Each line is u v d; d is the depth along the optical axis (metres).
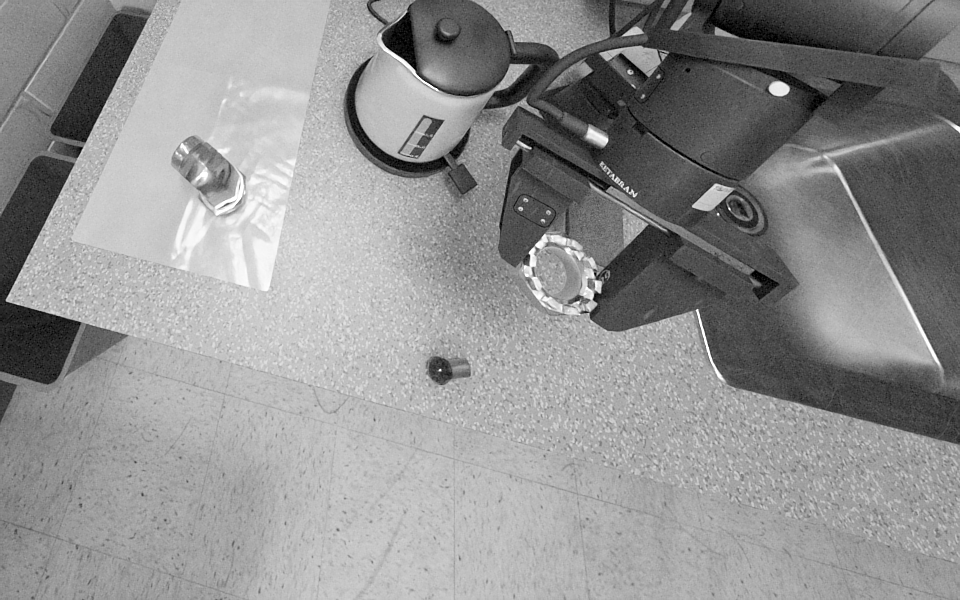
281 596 0.905
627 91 0.476
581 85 0.533
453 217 0.526
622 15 0.715
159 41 0.650
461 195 0.541
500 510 0.991
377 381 0.434
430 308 0.471
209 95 0.602
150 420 1.051
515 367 0.445
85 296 0.463
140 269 0.480
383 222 0.519
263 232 0.506
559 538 0.970
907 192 0.666
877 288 0.649
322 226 0.513
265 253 0.494
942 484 0.409
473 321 0.466
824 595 0.939
